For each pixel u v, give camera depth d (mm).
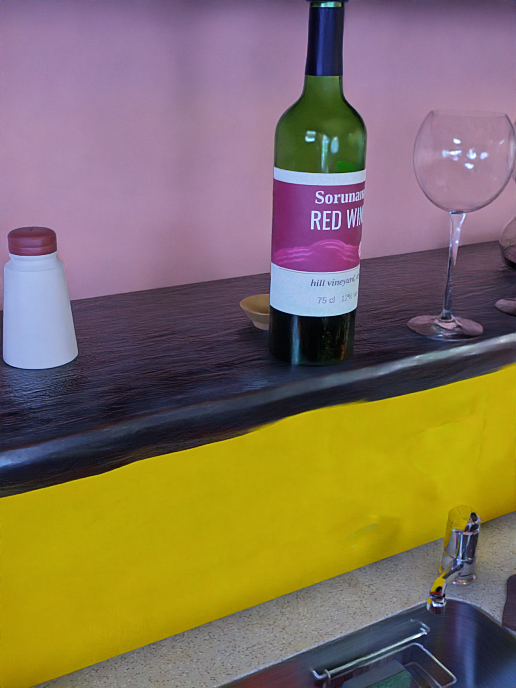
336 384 685
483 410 1228
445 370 748
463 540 1141
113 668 999
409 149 1010
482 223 1113
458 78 1014
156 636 1041
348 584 1161
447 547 1161
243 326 783
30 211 797
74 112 789
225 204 904
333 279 661
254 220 929
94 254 845
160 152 846
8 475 553
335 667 1069
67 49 767
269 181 923
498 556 1230
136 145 831
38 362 671
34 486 573
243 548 1070
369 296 881
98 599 977
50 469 568
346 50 920
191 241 897
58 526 918
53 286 663
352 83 938
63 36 762
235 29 846
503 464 1294
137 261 872
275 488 1065
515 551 1243
